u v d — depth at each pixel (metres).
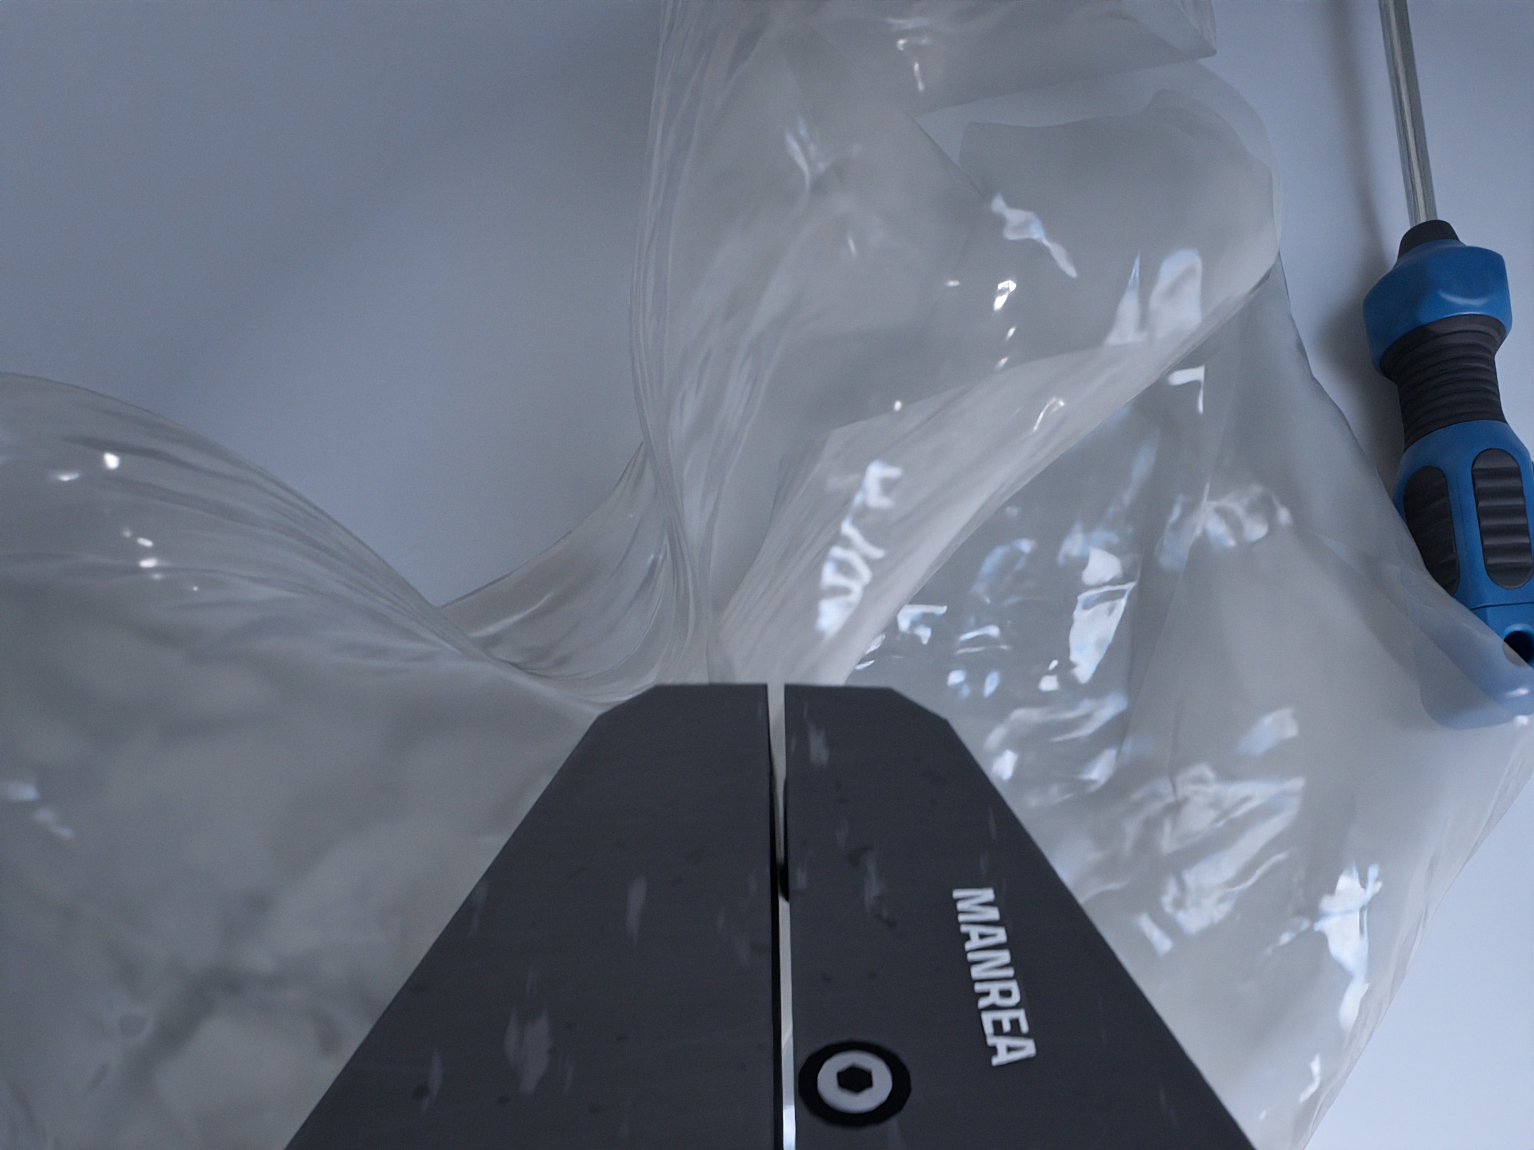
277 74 0.281
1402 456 0.306
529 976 0.107
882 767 0.127
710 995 0.108
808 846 0.120
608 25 0.293
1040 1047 0.109
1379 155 0.322
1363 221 0.320
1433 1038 0.316
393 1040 0.102
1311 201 0.318
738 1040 0.105
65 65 0.275
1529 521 0.292
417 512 0.283
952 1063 0.107
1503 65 0.328
